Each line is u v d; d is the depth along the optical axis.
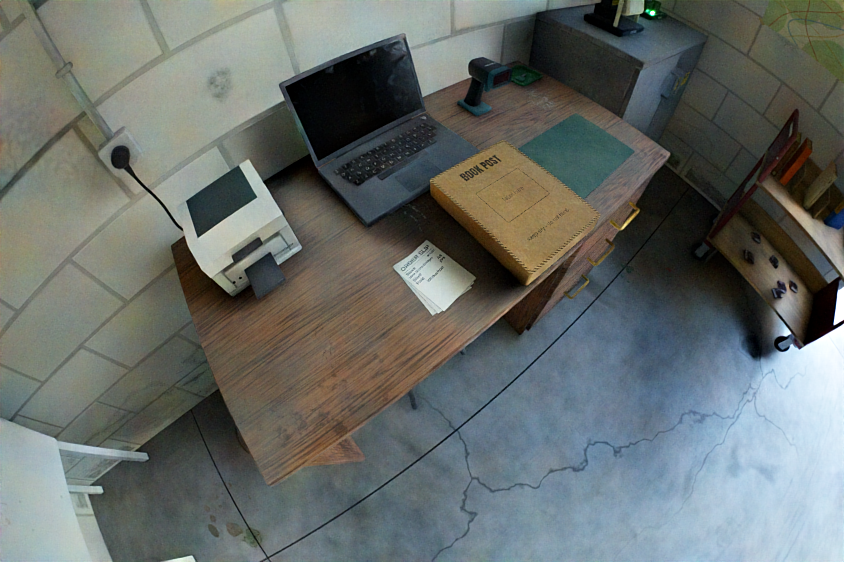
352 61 0.638
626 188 0.686
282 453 0.460
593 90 0.907
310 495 1.039
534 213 0.583
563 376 1.209
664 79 0.908
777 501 0.768
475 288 0.584
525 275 0.539
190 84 0.492
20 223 0.366
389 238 0.645
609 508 0.941
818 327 0.884
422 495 1.033
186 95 0.502
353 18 0.606
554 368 1.228
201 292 0.611
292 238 0.600
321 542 0.949
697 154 1.515
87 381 0.711
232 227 0.516
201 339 0.560
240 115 0.615
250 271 0.564
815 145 0.835
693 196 1.629
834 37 0.468
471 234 0.637
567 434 1.100
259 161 0.729
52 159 0.366
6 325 0.419
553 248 0.545
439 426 1.153
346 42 0.643
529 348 1.275
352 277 0.608
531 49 0.991
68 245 0.485
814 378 1.000
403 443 1.129
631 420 1.094
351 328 0.560
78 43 0.285
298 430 0.478
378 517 0.998
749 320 1.225
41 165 0.353
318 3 0.534
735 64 1.011
